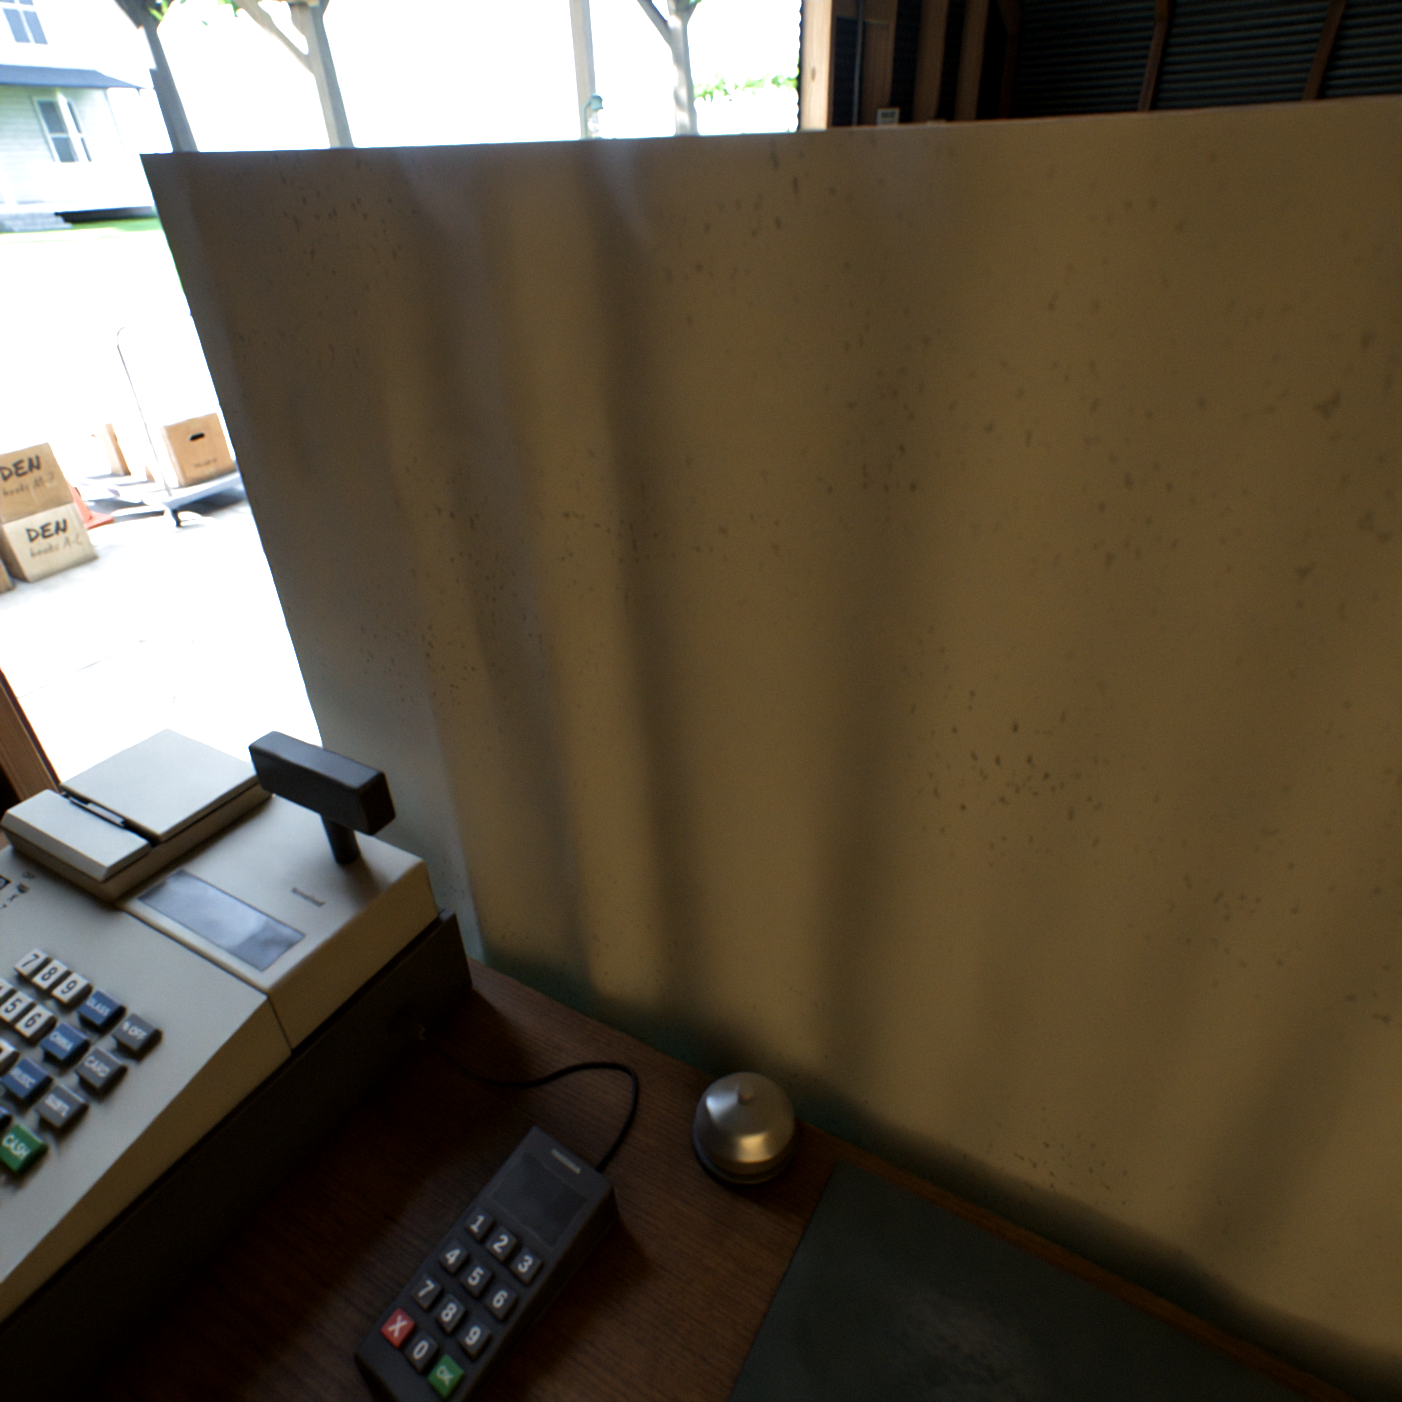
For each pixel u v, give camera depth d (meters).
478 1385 0.564
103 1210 0.571
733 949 0.728
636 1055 0.781
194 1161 0.612
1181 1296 0.665
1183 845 0.493
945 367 0.430
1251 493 0.397
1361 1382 0.619
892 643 0.520
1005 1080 0.648
